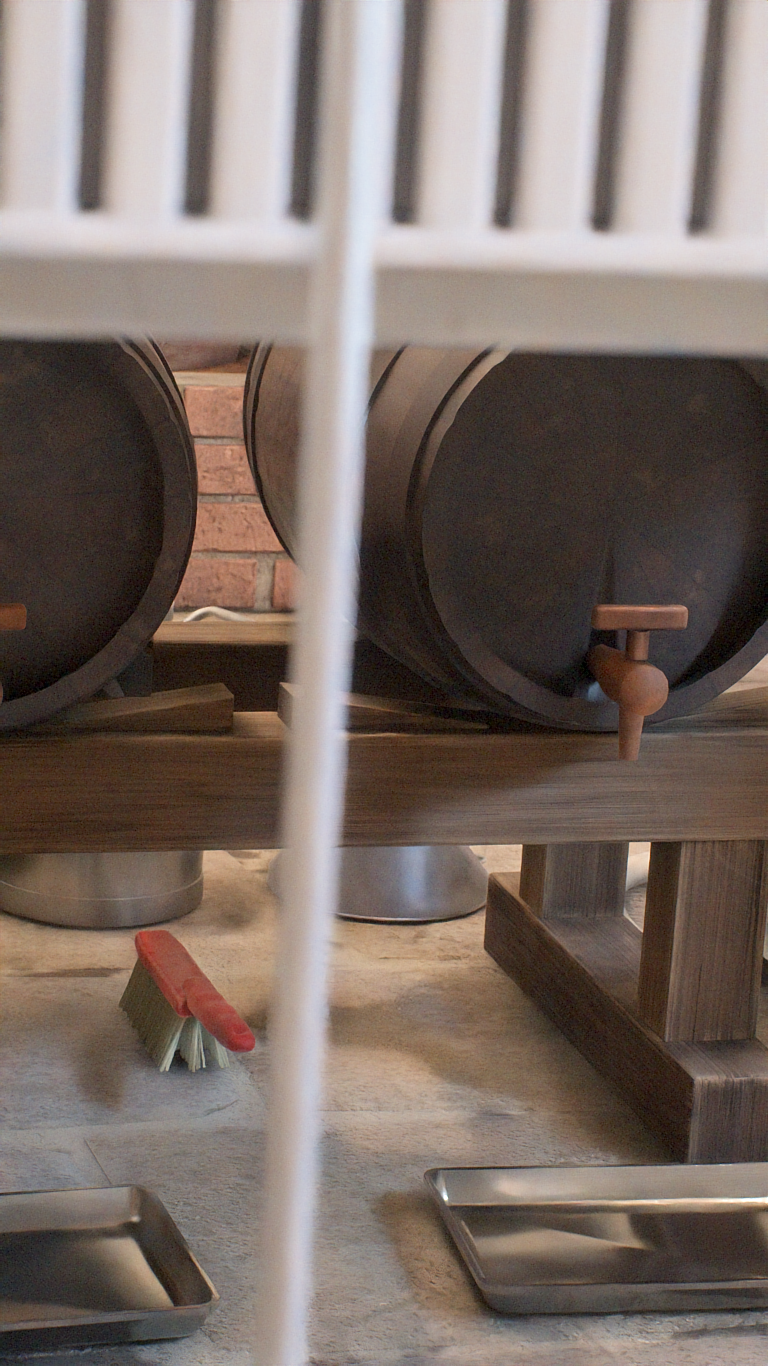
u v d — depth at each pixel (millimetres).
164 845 2038
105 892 2568
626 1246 1993
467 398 1939
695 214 373
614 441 2004
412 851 2661
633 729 1977
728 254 371
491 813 2094
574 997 2347
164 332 398
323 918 345
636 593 2034
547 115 362
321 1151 2129
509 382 1944
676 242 369
